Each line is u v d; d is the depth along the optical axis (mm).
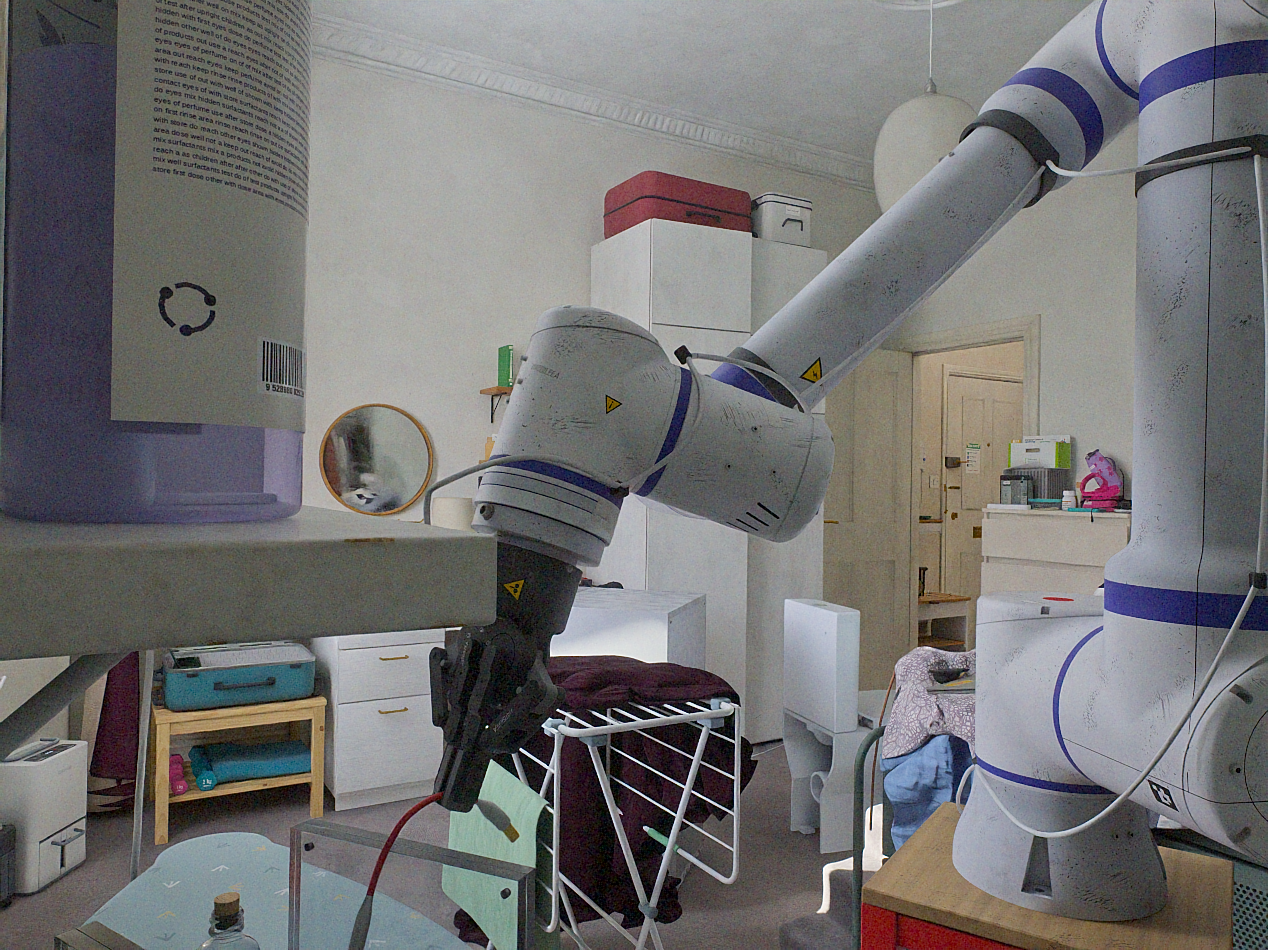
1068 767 835
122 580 176
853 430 4940
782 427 634
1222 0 684
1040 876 866
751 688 4115
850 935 2202
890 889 883
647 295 3866
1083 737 774
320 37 3665
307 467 3689
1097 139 830
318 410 3711
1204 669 675
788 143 4817
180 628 181
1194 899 871
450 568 210
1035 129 813
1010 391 6518
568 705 1776
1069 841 845
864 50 3794
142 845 2937
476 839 1856
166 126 234
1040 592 985
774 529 649
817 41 3722
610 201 4195
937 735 1729
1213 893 884
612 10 3501
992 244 4694
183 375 236
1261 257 683
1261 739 649
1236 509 684
